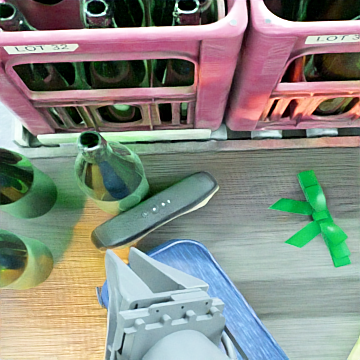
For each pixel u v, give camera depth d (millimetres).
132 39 538
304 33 539
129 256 457
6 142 890
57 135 841
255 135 896
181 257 733
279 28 538
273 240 844
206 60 595
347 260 834
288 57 609
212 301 390
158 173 870
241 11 542
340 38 573
